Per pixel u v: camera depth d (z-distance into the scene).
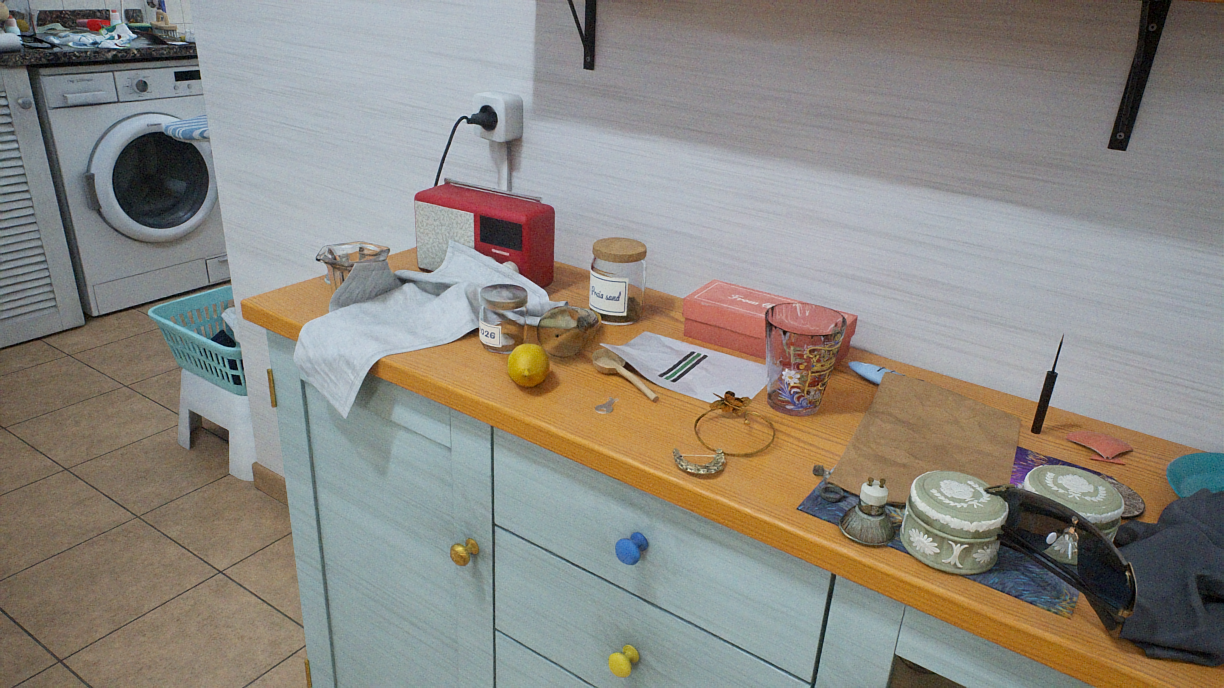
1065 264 1.003
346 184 1.674
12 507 2.123
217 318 2.458
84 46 2.852
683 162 1.242
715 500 0.830
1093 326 1.008
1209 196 0.906
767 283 1.228
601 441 0.909
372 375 1.109
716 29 1.150
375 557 1.256
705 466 0.867
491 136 1.371
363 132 1.600
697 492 0.840
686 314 1.150
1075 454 0.942
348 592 1.331
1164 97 0.901
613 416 0.958
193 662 1.716
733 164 1.199
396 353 1.066
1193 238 0.926
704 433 0.936
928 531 0.741
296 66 1.646
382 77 1.527
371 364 1.056
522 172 1.417
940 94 1.020
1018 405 1.040
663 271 1.322
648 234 1.316
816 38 1.080
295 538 1.358
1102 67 0.922
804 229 1.170
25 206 2.793
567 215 1.392
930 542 0.743
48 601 1.845
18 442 2.378
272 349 1.221
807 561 0.793
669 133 1.240
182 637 1.773
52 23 3.239
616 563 0.966
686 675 0.960
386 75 1.520
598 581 0.992
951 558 0.737
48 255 2.885
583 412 0.962
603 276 1.159
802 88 1.110
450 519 1.124
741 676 0.913
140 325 3.088
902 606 0.774
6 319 2.845
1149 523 0.815
